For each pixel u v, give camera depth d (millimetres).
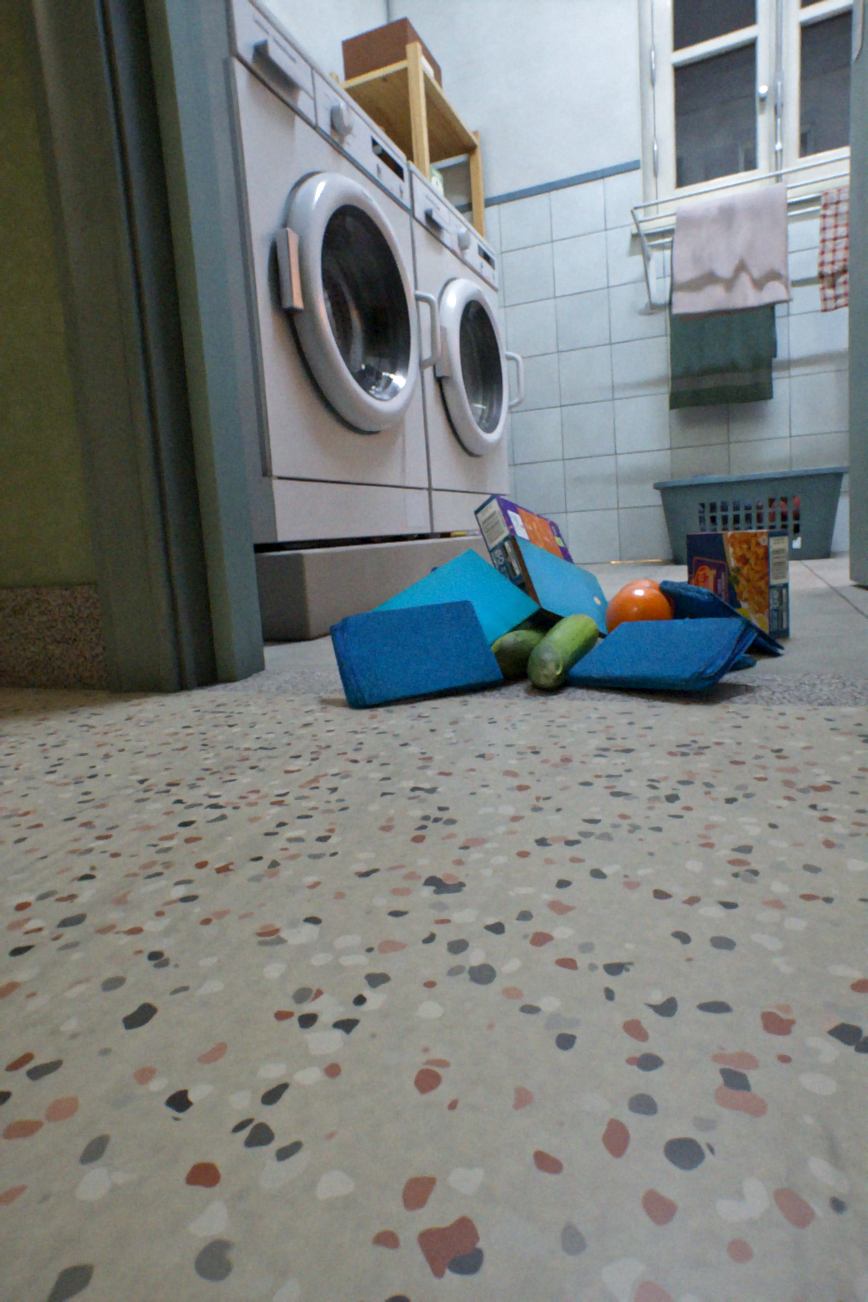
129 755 540
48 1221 164
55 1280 151
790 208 2394
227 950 268
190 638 786
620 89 2542
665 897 285
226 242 1093
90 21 695
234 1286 146
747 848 321
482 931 269
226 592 804
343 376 1232
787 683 626
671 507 2278
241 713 656
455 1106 187
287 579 1108
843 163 2373
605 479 2740
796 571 1786
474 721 574
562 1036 210
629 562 2687
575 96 2600
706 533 912
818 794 377
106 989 248
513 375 2819
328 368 1206
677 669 601
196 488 799
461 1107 187
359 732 564
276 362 1131
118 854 361
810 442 2462
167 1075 205
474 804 398
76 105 719
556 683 654
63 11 709
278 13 2143
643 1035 208
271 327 1120
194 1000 239
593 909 280
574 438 2763
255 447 1122
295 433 1176
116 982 252
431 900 295
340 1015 226
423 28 2774
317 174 1259
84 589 805
